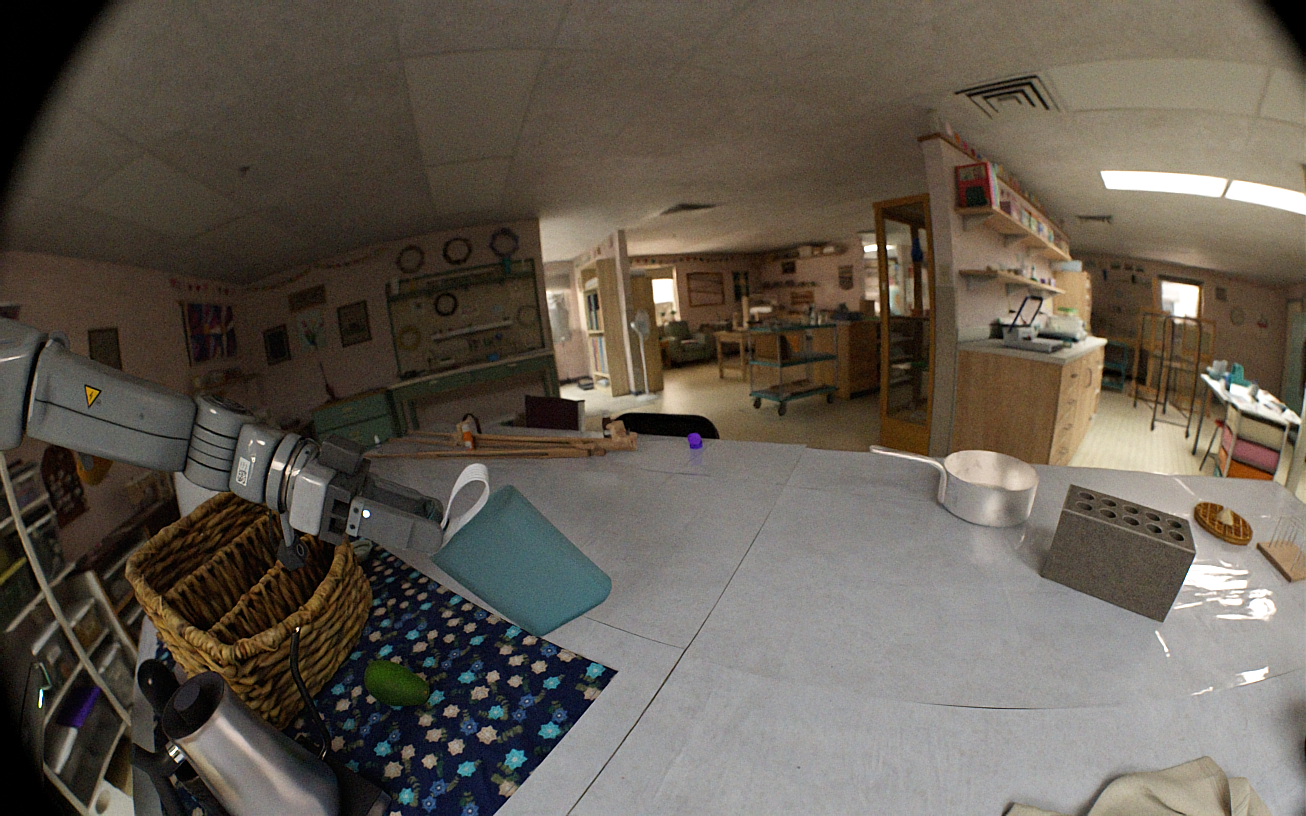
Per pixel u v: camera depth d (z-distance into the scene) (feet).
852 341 13.792
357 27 1.834
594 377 21.142
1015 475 2.226
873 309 15.674
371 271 10.108
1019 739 0.809
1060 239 10.027
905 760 0.898
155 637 0.958
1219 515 1.154
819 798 0.850
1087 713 0.757
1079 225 10.551
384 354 11.046
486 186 8.259
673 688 1.332
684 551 2.218
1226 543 0.997
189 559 0.921
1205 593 0.848
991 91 3.935
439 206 8.669
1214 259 6.884
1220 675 0.473
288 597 1.245
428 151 5.509
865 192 11.708
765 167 9.568
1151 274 12.615
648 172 9.462
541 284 13.117
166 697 0.541
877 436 10.622
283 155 3.325
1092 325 17.514
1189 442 6.736
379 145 4.563
